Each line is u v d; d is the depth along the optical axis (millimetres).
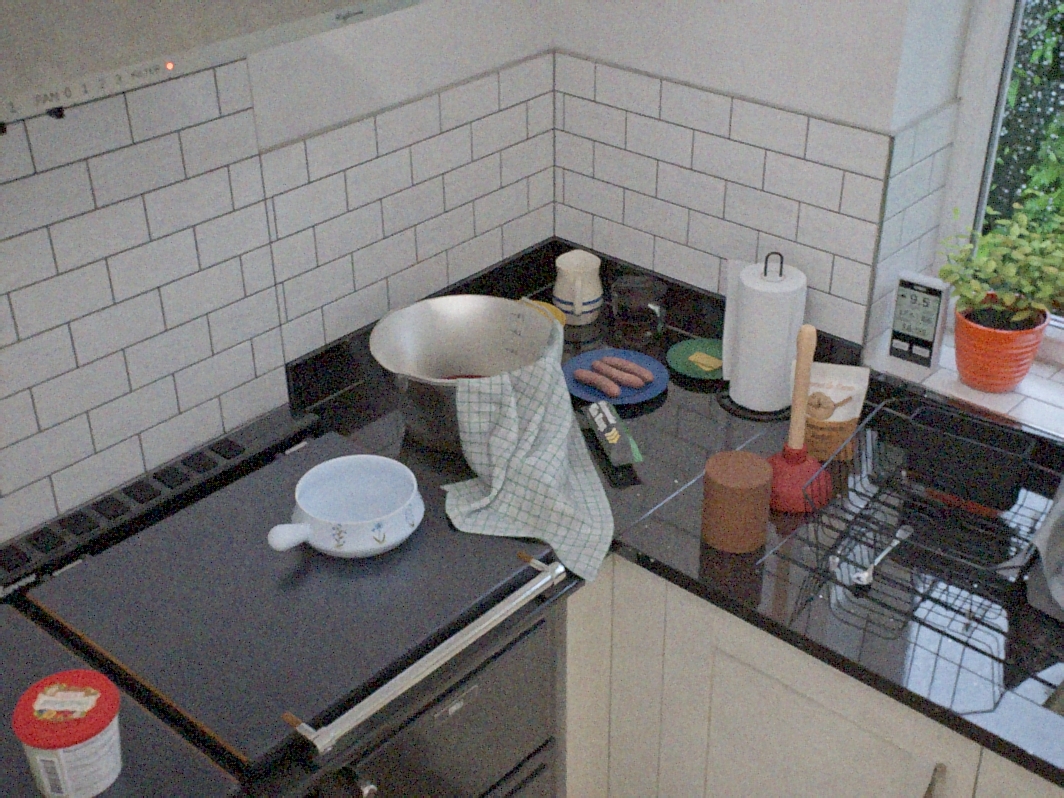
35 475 2124
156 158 2091
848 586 2053
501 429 2218
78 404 2136
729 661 2135
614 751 2415
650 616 2208
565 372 2565
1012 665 1912
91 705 1654
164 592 2004
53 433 2121
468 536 2106
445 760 1997
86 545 2105
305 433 2370
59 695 1670
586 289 2709
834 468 2314
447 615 1950
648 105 2579
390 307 2579
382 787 1901
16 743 1761
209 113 2135
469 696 1983
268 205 2280
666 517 2199
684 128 2543
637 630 2244
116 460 2226
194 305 2236
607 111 2651
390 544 2052
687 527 2176
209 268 2234
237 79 2153
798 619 1988
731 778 2241
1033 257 2250
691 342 2658
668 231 2664
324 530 2037
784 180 2439
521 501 2190
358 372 2559
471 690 1982
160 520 2195
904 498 2097
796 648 2015
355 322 2523
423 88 2469
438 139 2525
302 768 1759
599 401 2403
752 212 2512
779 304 2352
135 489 2200
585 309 2723
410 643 1901
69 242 2031
